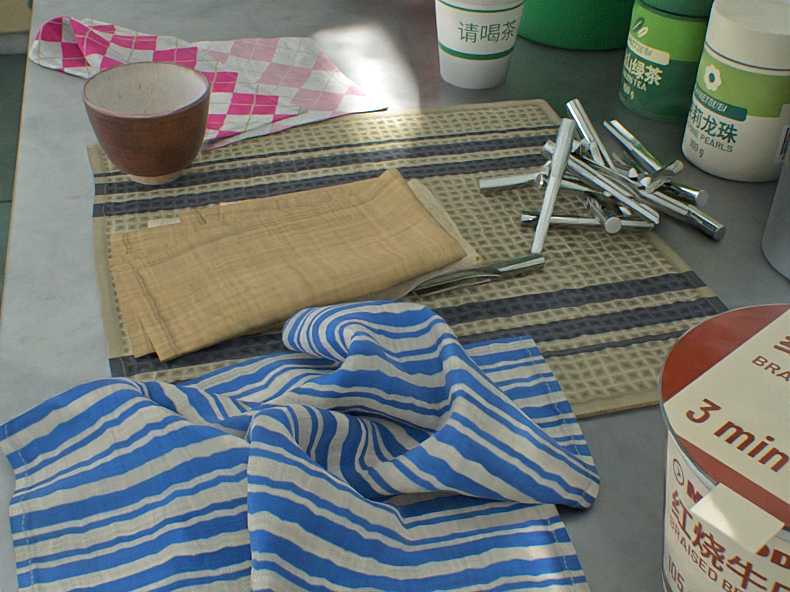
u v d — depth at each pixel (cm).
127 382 48.0
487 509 47.0
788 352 40.8
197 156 71.3
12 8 277.5
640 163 73.4
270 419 43.6
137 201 66.4
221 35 88.9
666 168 65.8
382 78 83.1
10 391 52.3
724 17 67.4
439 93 81.3
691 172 72.6
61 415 47.9
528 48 88.9
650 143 75.8
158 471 46.0
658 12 74.7
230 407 50.0
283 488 41.5
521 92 81.9
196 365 53.9
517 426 46.7
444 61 82.1
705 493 36.5
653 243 64.6
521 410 48.3
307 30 90.3
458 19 78.6
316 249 59.7
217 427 47.1
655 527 46.6
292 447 43.0
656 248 64.1
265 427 43.1
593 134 66.4
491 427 46.1
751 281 62.2
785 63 66.6
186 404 49.3
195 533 44.4
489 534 45.6
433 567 44.2
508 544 45.0
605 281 61.1
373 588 42.7
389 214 62.4
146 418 46.0
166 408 45.8
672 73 76.3
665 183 66.5
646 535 46.2
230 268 58.1
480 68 80.9
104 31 88.3
